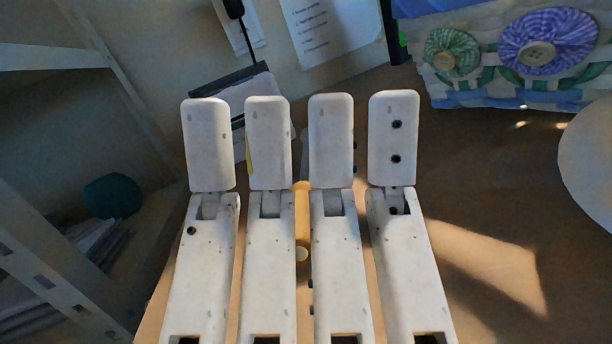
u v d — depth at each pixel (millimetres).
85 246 365
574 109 169
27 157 577
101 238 379
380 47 604
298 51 575
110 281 296
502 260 116
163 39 525
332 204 79
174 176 655
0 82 413
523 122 201
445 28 188
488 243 125
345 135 74
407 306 63
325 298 64
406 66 503
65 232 617
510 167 164
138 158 620
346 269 68
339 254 70
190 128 75
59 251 254
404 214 80
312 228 75
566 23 137
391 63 536
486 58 185
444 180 176
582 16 132
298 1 534
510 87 192
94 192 490
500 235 127
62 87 510
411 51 232
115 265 387
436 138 228
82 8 483
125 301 305
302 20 550
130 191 529
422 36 214
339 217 75
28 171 590
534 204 135
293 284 68
